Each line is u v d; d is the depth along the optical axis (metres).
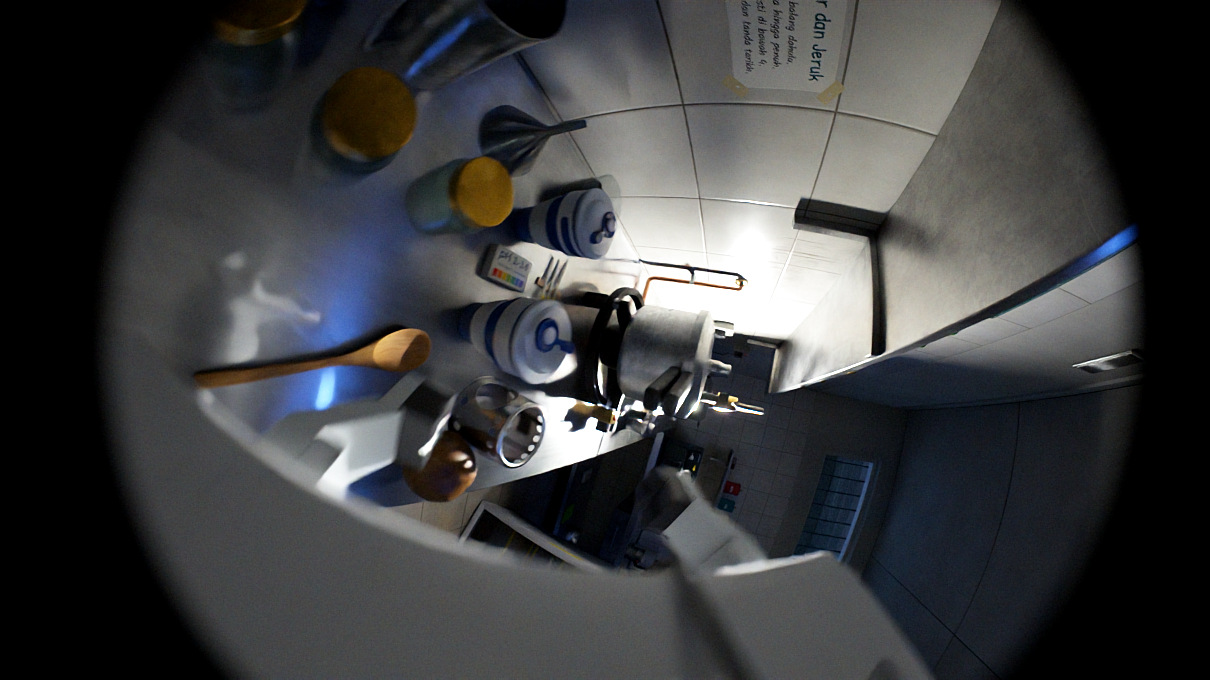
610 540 1.770
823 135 0.253
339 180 0.143
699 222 0.545
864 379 1.257
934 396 1.072
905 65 0.118
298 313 0.138
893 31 0.096
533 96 0.300
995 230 0.102
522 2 0.143
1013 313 0.278
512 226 0.344
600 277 0.601
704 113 0.295
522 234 0.347
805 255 0.514
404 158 0.189
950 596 0.519
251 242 0.093
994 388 0.618
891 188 0.266
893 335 0.279
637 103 0.308
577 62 0.258
